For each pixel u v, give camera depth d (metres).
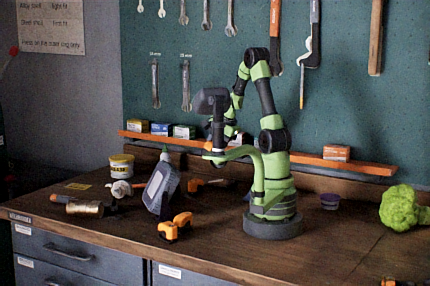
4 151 2.693
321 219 1.901
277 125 1.733
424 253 1.647
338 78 2.025
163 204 1.845
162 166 1.914
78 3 2.600
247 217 1.789
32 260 2.027
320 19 2.017
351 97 2.014
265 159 1.737
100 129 2.687
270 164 1.730
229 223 1.869
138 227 1.839
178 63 2.361
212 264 1.596
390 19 1.895
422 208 1.815
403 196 1.759
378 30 1.885
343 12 1.971
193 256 1.632
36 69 2.829
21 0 2.783
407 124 1.933
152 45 2.411
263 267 1.565
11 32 2.869
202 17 2.260
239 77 1.875
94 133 2.712
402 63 1.903
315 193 2.153
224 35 2.225
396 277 1.507
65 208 2.006
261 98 1.764
